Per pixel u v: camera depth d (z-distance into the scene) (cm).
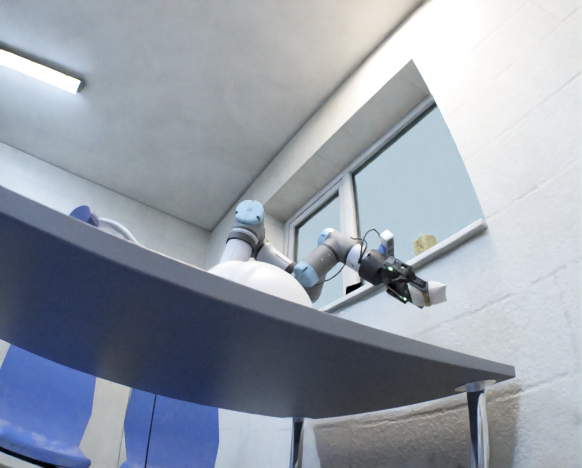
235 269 48.2
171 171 264.4
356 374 46.6
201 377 55.8
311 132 206.3
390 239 76.4
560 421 43.7
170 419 112.1
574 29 61.5
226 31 169.2
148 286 27.1
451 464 60.0
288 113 215.2
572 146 60.4
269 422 128.8
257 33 169.9
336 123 180.4
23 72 180.2
